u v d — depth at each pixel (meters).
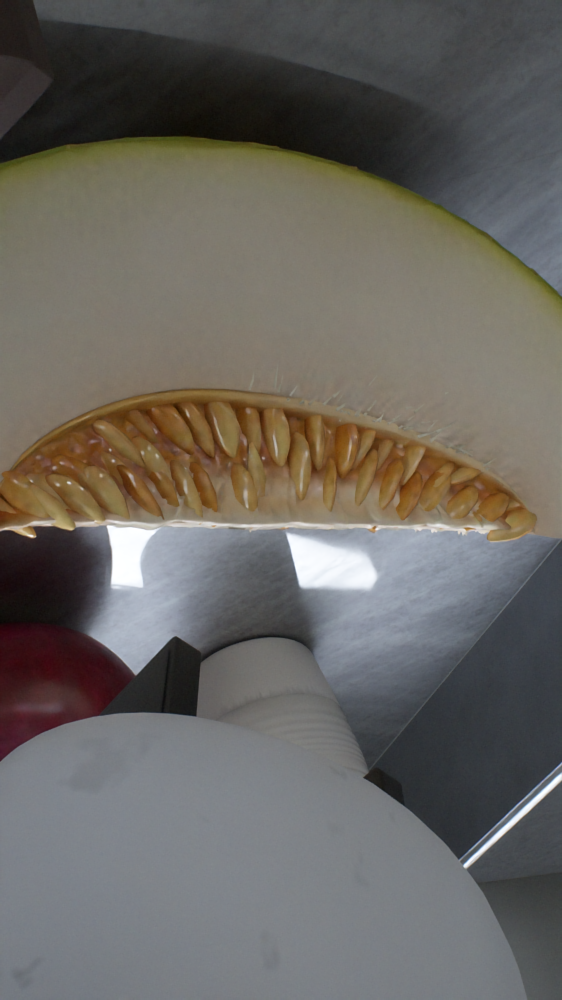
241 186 0.234
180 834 0.105
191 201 0.230
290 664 0.417
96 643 0.360
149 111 0.246
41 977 0.091
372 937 0.104
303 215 0.240
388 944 0.105
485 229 0.298
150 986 0.090
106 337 0.223
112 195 0.223
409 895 0.113
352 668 0.464
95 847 0.103
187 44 0.236
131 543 0.362
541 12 0.252
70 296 0.220
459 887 0.123
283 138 0.260
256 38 0.239
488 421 0.260
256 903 0.101
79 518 0.221
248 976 0.093
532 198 0.294
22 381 0.216
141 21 0.230
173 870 0.101
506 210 0.294
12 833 0.108
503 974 0.118
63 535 0.350
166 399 0.230
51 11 0.224
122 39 0.232
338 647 0.448
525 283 0.263
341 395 0.245
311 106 0.255
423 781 0.503
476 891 0.128
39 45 0.109
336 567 0.403
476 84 0.262
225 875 0.102
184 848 0.104
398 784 0.162
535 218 0.299
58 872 0.101
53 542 0.351
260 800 0.112
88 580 0.371
